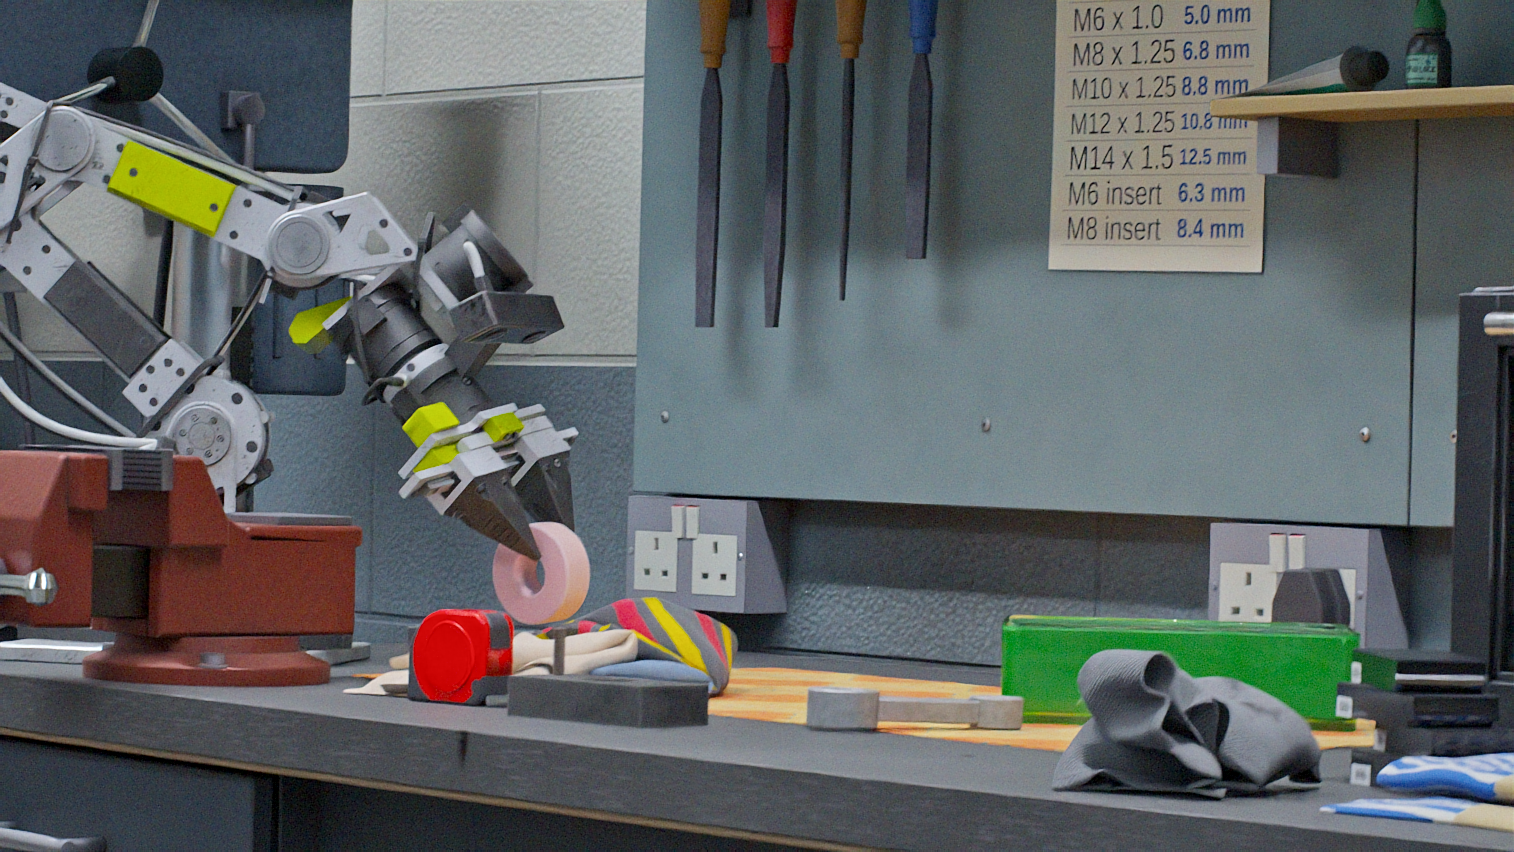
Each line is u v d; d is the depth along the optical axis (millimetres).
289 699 2741
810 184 3403
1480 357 2370
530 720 2614
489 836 2601
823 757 2383
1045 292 3203
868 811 2253
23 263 3107
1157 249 3115
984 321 3252
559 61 3704
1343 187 2983
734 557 3449
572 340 3682
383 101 3896
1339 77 2903
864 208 3355
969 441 3261
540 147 3721
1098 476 3158
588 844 2529
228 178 3617
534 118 3728
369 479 3899
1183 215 3096
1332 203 2991
